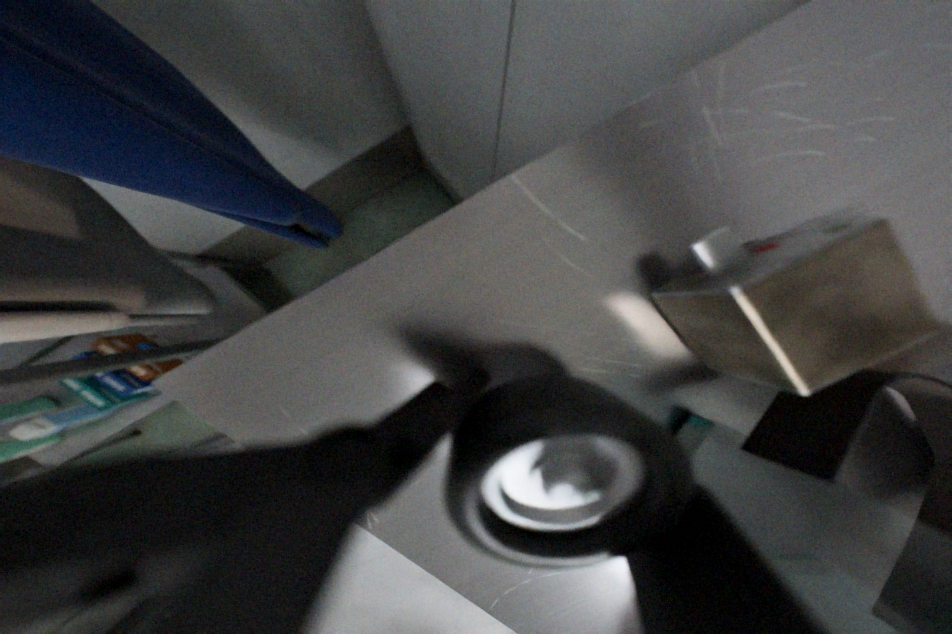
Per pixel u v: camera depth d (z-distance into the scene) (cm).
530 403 5.0
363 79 55.6
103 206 35.1
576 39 21.2
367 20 46.3
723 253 6.7
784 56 7.1
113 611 104.4
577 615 12.3
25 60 10.0
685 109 7.3
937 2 7.0
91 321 25.3
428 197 100.1
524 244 8.0
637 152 7.5
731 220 8.1
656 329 8.9
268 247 94.2
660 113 7.3
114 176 14.6
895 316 6.0
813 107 7.4
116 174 14.5
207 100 32.4
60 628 92.5
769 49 7.0
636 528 5.3
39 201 29.5
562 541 5.5
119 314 27.2
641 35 17.7
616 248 8.1
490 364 8.9
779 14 12.9
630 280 8.4
